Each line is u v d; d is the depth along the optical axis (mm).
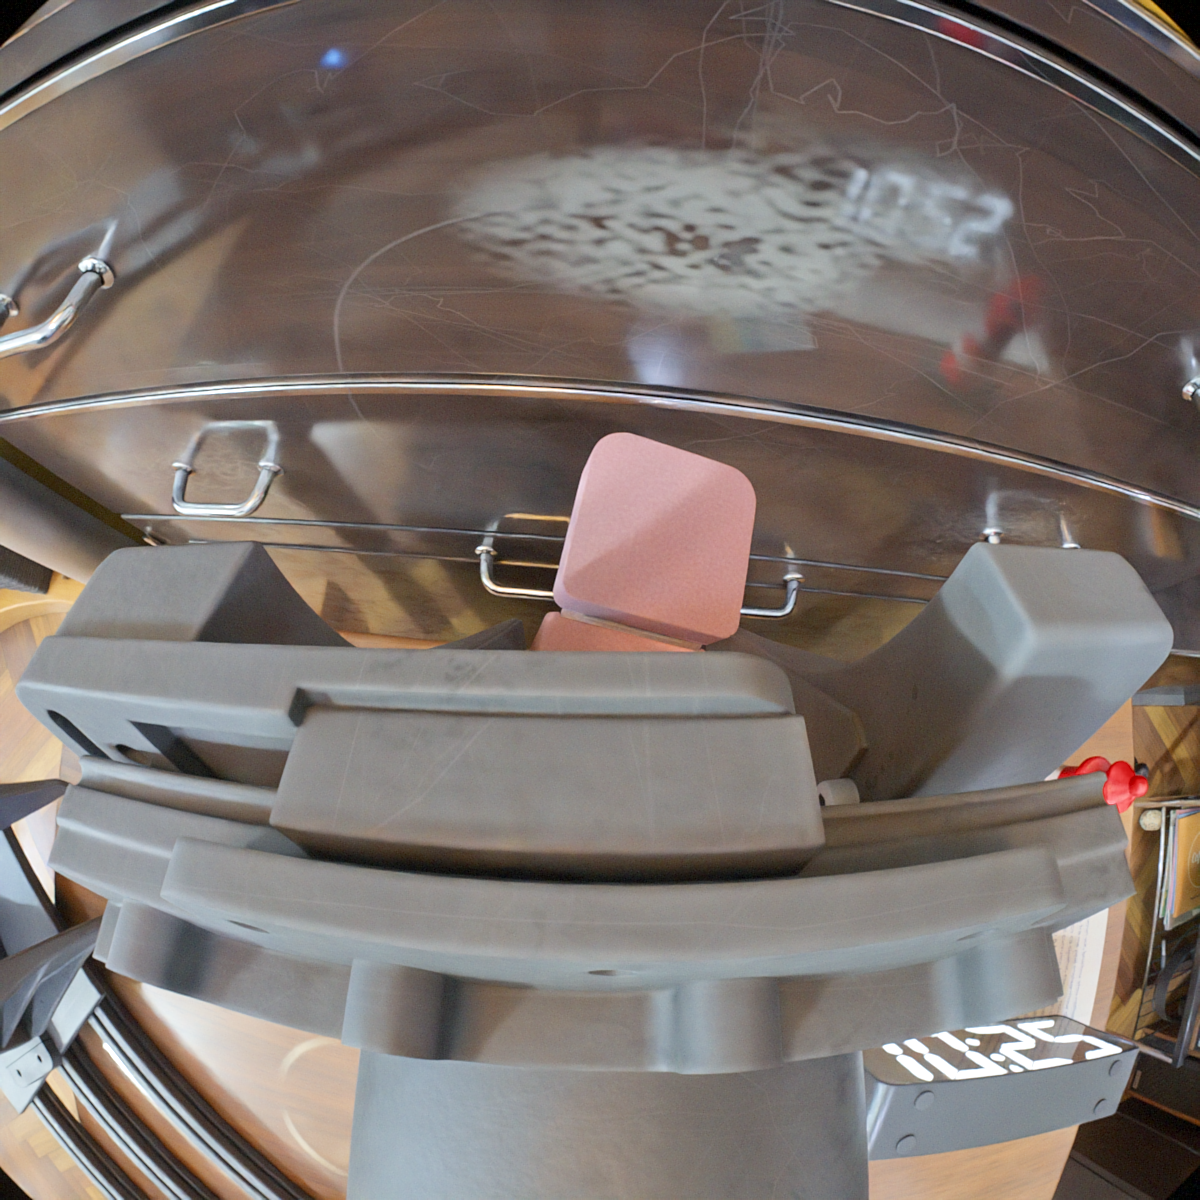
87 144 84
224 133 95
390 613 579
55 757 781
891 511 274
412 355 192
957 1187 206
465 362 196
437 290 160
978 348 154
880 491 257
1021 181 93
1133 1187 359
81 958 132
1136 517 230
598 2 73
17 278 122
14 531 282
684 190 120
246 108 90
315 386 209
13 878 220
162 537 401
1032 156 85
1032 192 94
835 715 69
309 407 225
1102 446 184
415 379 208
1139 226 88
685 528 130
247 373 199
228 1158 191
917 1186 209
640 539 127
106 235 118
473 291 161
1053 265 113
